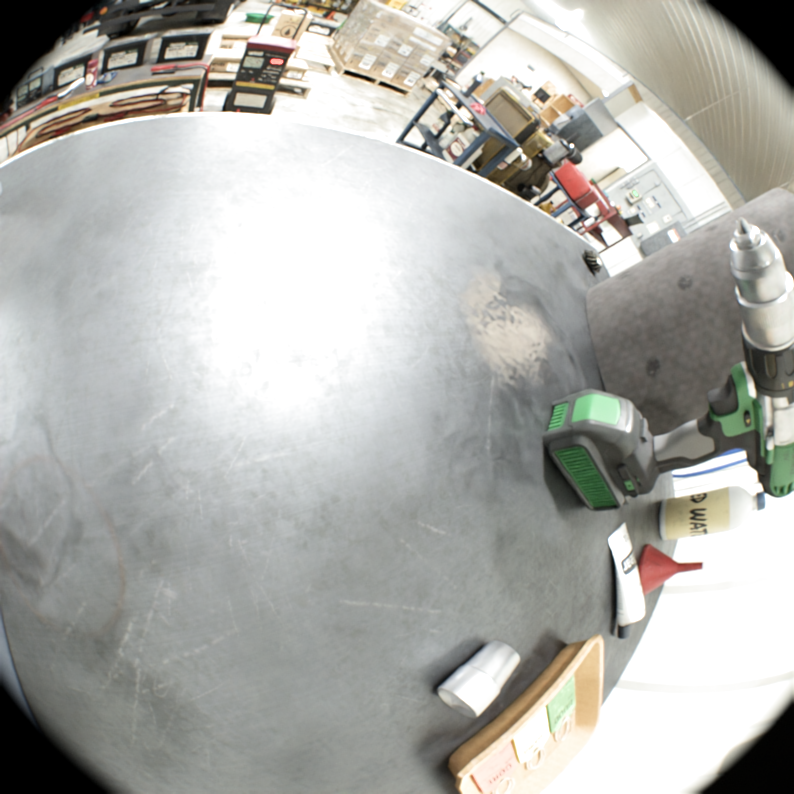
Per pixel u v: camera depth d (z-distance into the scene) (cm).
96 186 9.0
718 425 13.2
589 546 23.4
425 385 17.9
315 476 13.1
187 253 12.2
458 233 25.0
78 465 7.3
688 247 23.9
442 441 17.4
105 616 5.9
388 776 8.3
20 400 5.8
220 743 5.7
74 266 8.3
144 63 50.3
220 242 13.3
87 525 6.9
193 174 13.0
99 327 9.0
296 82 156.2
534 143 151.8
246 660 8.7
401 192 22.7
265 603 10.2
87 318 8.7
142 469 9.1
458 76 485.8
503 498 18.8
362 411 15.3
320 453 13.6
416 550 14.6
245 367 12.7
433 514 15.8
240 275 13.6
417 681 12.0
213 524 10.2
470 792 7.1
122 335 9.7
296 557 11.6
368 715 10.0
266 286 14.3
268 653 9.3
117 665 5.1
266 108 126.8
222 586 9.5
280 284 14.7
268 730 7.3
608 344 33.0
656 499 39.2
